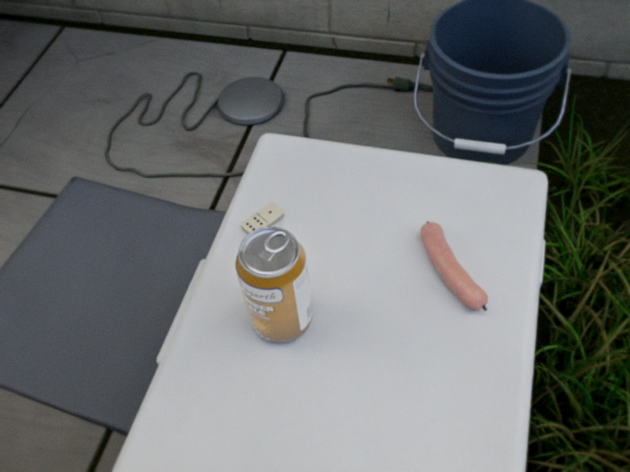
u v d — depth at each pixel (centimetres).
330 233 76.0
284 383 65.1
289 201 79.4
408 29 149.0
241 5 156.3
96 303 118.0
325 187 80.3
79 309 117.6
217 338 68.7
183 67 158.5
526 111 119.5
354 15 150.0
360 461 59.8
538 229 74.2
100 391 106.6
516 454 59.2
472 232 74.4
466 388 63.2
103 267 122.8
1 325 116.9
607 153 131.2
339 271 72.6
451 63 114.4
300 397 64.0
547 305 104.0
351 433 61.5
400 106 144.0
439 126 130.4
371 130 140.2
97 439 103.1
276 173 82.4
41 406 107.3
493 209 76.2
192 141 142.5
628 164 129.0
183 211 129.6
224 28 163.0
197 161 138.7
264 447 61.3
